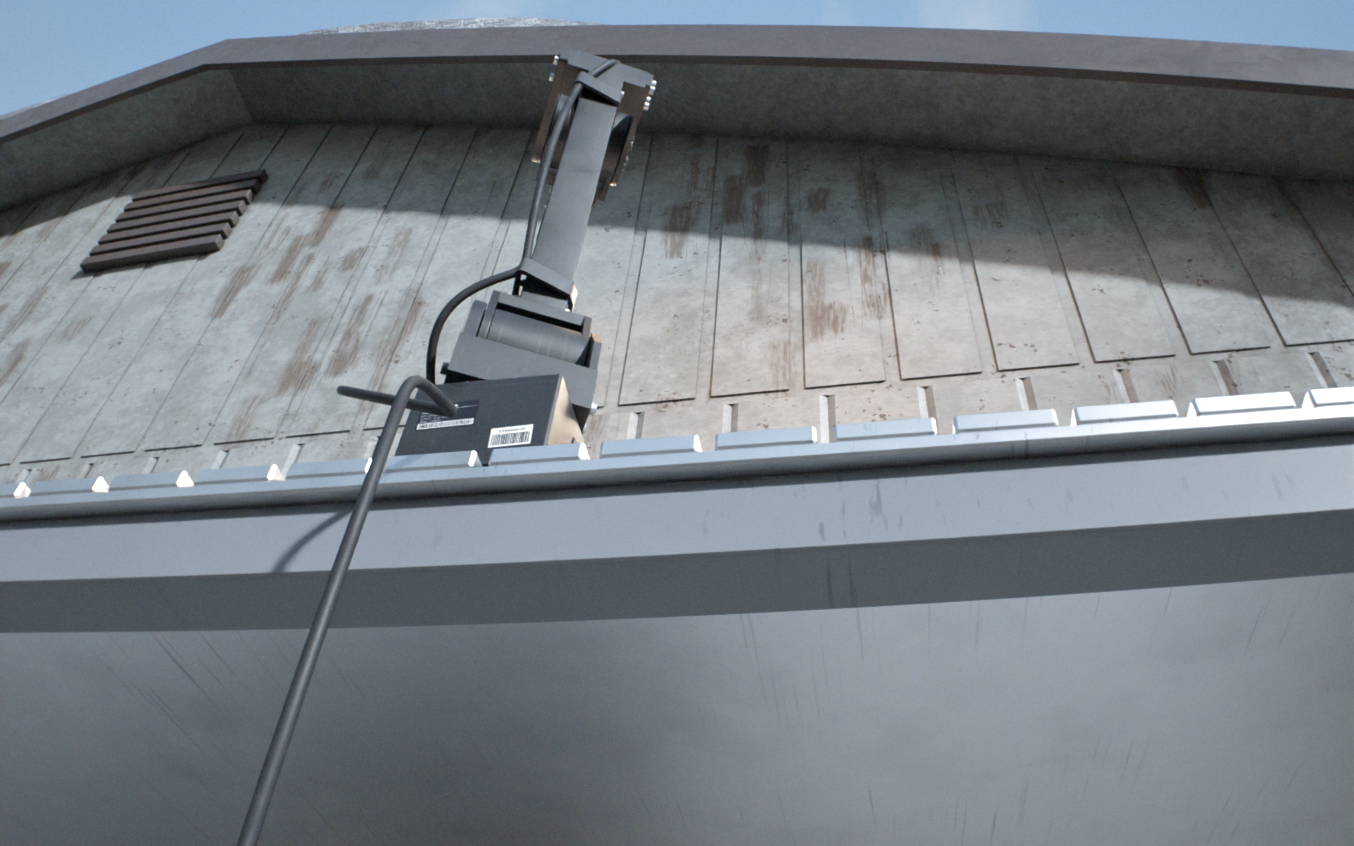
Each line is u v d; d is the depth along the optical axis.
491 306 0.686
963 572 0.473
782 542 0.473
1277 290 2.534
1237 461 0.461
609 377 2.759
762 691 0.636
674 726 0.671
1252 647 0.581
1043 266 2.762
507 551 0.495
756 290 2.905
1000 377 2.500
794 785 0.719
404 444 0.564
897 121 3.286
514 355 0.619
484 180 3.644
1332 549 0.449
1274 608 0.555
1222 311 2.516
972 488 0.477
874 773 0.701
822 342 2.699
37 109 4.191
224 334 3.256
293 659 0.648
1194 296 2.573
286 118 4.367
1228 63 2.682
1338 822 0.735
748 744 0.682
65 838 0.907
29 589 0.535
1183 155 2.971
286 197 3.860
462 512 0.518
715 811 0.754
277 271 3.472
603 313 2.955
